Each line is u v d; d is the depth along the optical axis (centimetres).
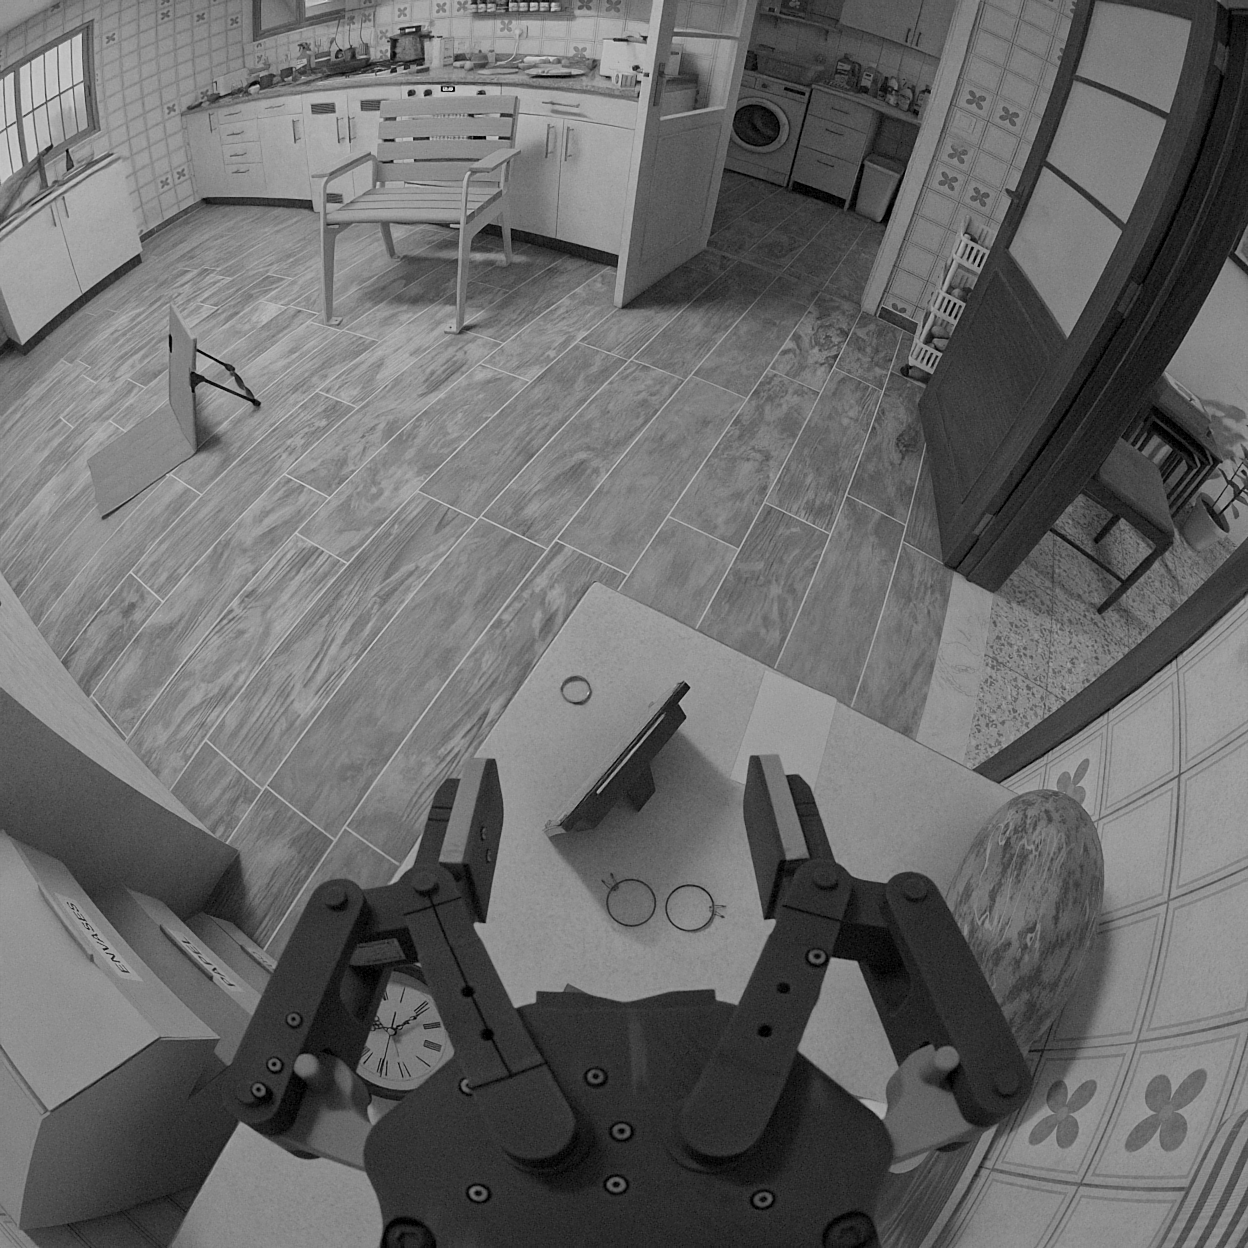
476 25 205.0
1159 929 39.1
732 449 194.9
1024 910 40.5
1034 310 131.9
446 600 155.4
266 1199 31.4
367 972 11.5
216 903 108.8
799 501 186.1
